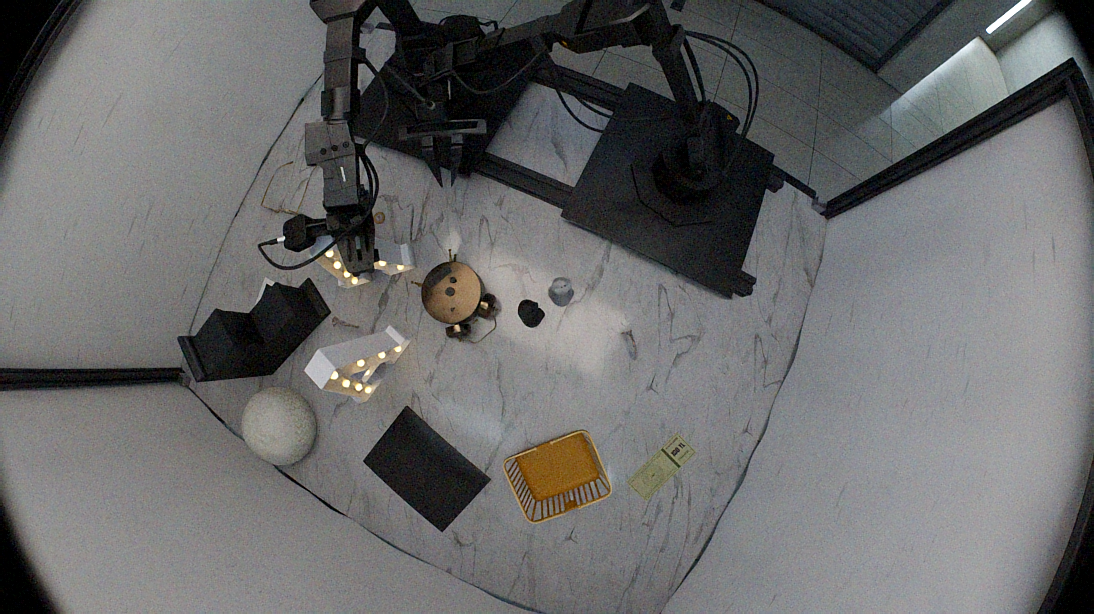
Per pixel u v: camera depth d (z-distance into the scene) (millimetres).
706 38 384
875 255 542
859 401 464
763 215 745
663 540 674
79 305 371
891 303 464
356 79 372
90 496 250
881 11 1214
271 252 737
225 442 638
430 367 711
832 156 1513
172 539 327
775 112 1534
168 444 494
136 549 259
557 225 740
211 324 506
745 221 695
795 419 608
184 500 410
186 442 543
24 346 246
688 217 685
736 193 701
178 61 399
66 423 295
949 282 348
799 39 1600
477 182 750
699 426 699
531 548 673
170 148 481
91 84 248
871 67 1598
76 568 151
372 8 338
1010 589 114
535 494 681
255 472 620
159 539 307
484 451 695
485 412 703
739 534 589
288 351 692
